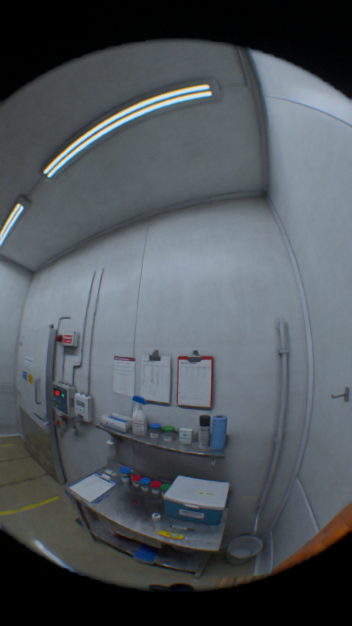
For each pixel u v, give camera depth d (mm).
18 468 808
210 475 754
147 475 856
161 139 753
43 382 1384
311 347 763
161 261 1322
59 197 1138
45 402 1307
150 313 1226
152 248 1401
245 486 644
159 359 1076
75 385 1328
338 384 447
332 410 445
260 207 1140
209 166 988
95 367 1287
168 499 514
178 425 938
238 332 974
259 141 662
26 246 1746
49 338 1508
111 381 1195
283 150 502
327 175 296
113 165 944
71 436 1206
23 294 2320
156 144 796
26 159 554
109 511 432
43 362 1453
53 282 1979
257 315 957
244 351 932
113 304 1385
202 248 1221
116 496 594
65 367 1436
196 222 1316
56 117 319
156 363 1085
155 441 807
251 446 744
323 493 206
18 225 1297
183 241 1303
